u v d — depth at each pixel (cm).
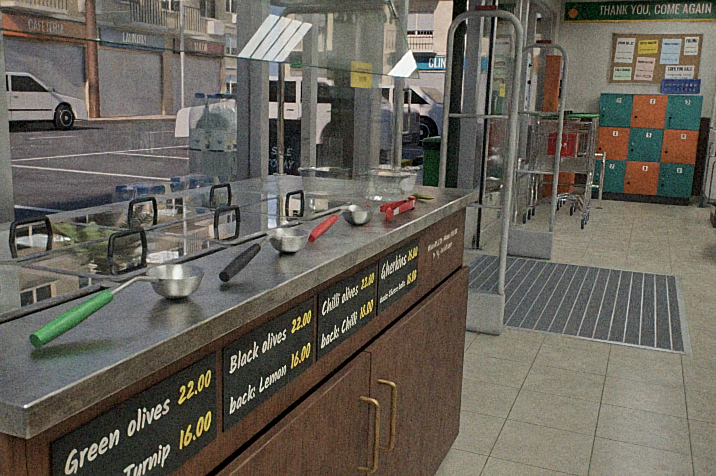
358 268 131.4
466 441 237.7
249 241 123.9
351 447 131.5
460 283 200.3
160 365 73.4
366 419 137.6
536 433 245.1
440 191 199.5
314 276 106.4
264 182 207.0
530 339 342.0
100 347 70.8
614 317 379.9
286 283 98.1
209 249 114.6
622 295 424.4
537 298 411.8
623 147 831.1
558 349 329.4
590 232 632.6
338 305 123.4
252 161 245.1
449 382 200.4
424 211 163.0
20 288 97.4
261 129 241.8
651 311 393.3
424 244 170.4
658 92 845.3
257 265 106.7
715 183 540.9
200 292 91.3
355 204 170.6
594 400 274.0
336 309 122.7
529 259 513.7
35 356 68.0
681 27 824.9
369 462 142.1
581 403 270.9
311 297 113.1
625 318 378.8
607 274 475.6
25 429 57.9
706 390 287.4
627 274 477.5
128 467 74.6
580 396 277.3
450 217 190.9
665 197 826.8
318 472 118.0
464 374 295.6
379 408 132.0
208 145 284.0
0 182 146.1
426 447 183.7
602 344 338.2
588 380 293.6
